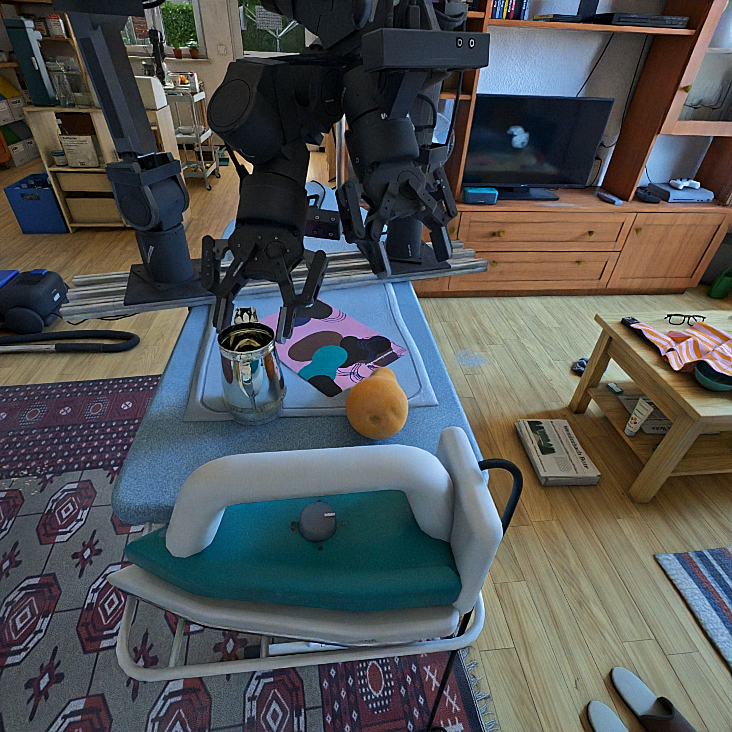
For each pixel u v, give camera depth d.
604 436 1.723
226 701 0.991
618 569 1.286
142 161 0.637
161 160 0.620
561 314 2.493
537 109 2.148
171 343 2.114
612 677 1.053
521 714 0.998
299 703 0.994
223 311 0.455
